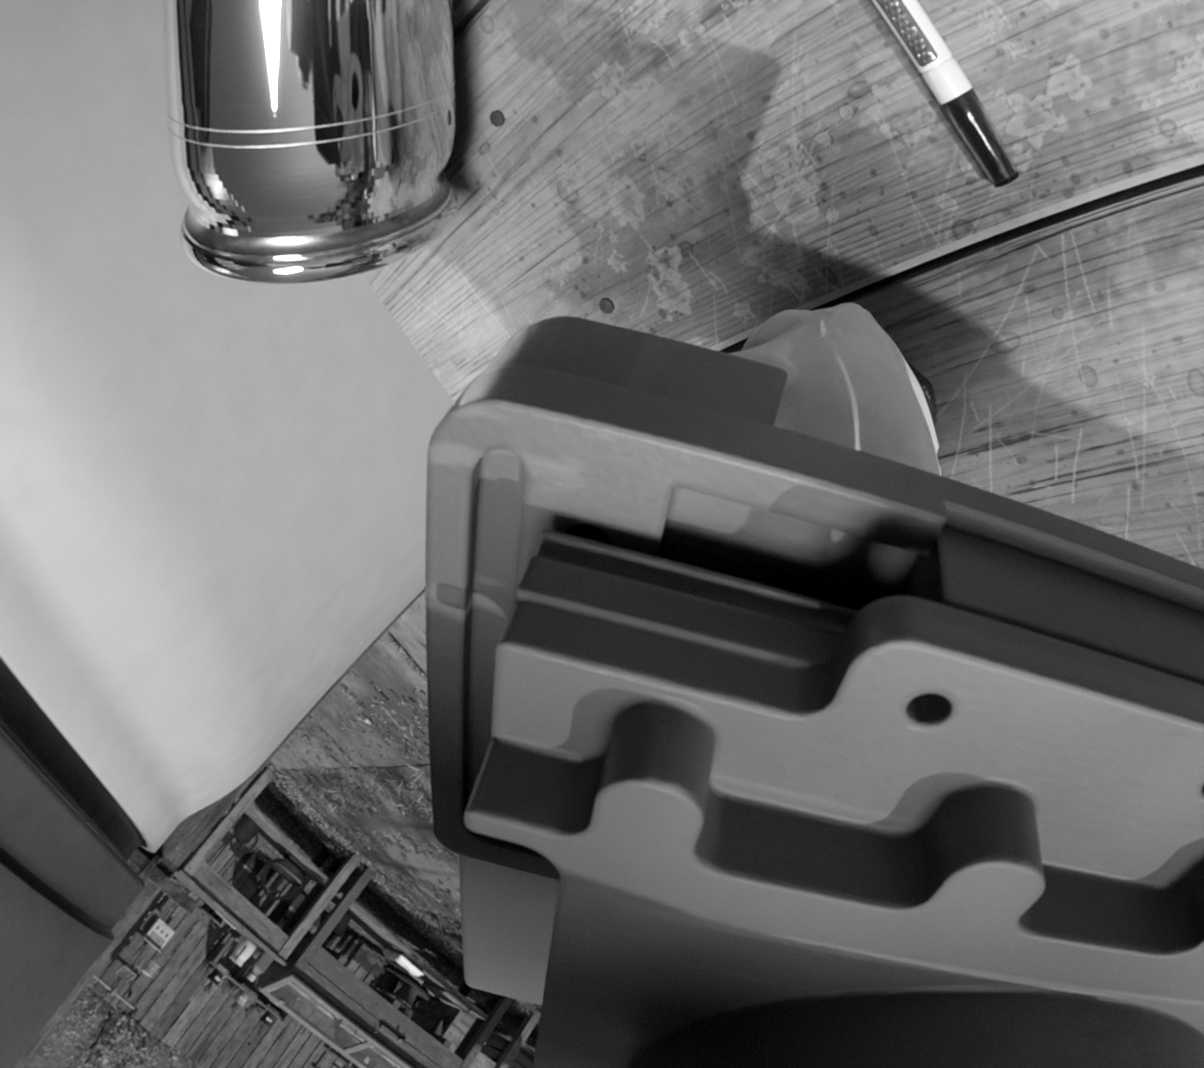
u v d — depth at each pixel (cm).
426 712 264.9
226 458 44.0
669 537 5.6
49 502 35.3
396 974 672.8
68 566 37.7
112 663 43.1
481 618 6.2
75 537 37.3
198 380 40.5
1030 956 5.2
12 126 27.7
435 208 24.7
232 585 48.3
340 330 48.4
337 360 49.1
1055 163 19.2
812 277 25.2
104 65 30.8
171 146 19.6
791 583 5.7
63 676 40.0
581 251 28.1
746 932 5.3
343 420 51.7
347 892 461.7
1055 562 5.4
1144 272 20.2
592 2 20.8
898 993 5.6
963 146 20.0
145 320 36.4
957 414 26.4
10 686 37.9
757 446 5.0
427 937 537.0
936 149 20.4
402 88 20.0
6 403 31.6
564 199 26.7
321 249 22.3
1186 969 5.3
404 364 54.8
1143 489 24.9
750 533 5.5
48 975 45.9
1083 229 20.2
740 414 5.4
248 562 48.9
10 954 40.3
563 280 29.4
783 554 5.6
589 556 5.1
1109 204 19.7
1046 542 5.3
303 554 53.8
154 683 46.6
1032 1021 5.4
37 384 32.4
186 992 618.2
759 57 20.4
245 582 49.4
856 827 5.3
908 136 20.5
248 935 411.6
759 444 5.0
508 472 5.3
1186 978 5.4
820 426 15.0
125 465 38.0
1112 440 24.3
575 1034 6.9
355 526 58.1
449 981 623.7
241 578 48.9
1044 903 5.2
